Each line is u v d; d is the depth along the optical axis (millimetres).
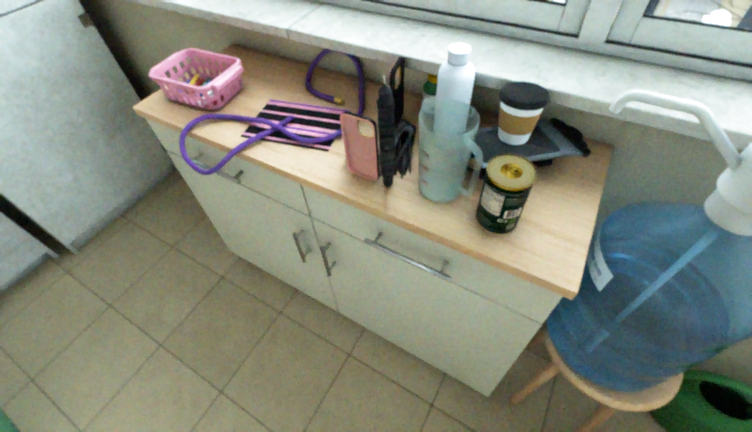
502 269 642
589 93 671
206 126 936
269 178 897
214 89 918
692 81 674
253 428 1199
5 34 1224
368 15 949
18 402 1299
